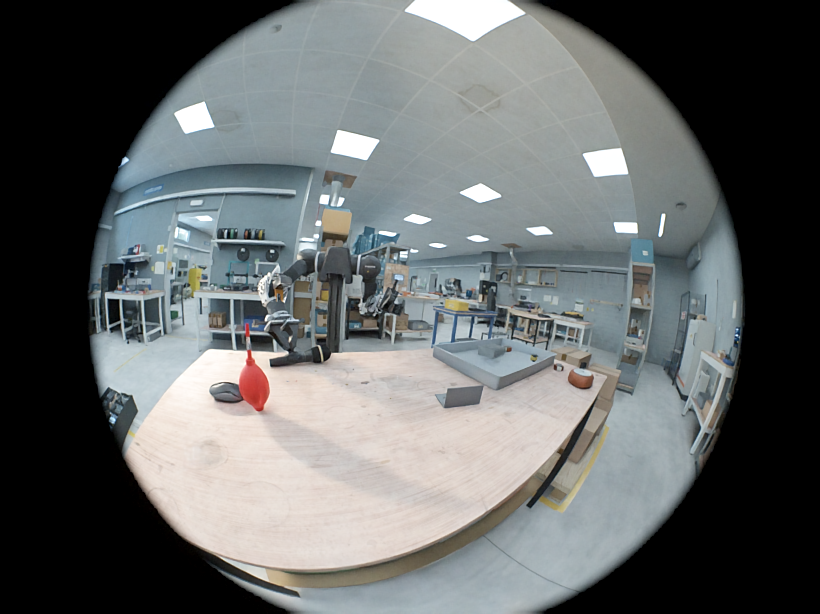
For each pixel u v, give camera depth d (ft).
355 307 18.286
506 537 1.515
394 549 0.321
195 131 2.171
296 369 1.556
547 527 1.451
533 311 16.258
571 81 1.658
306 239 29.554
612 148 3.258
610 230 9.717
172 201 4.227
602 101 1.637
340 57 2.124
